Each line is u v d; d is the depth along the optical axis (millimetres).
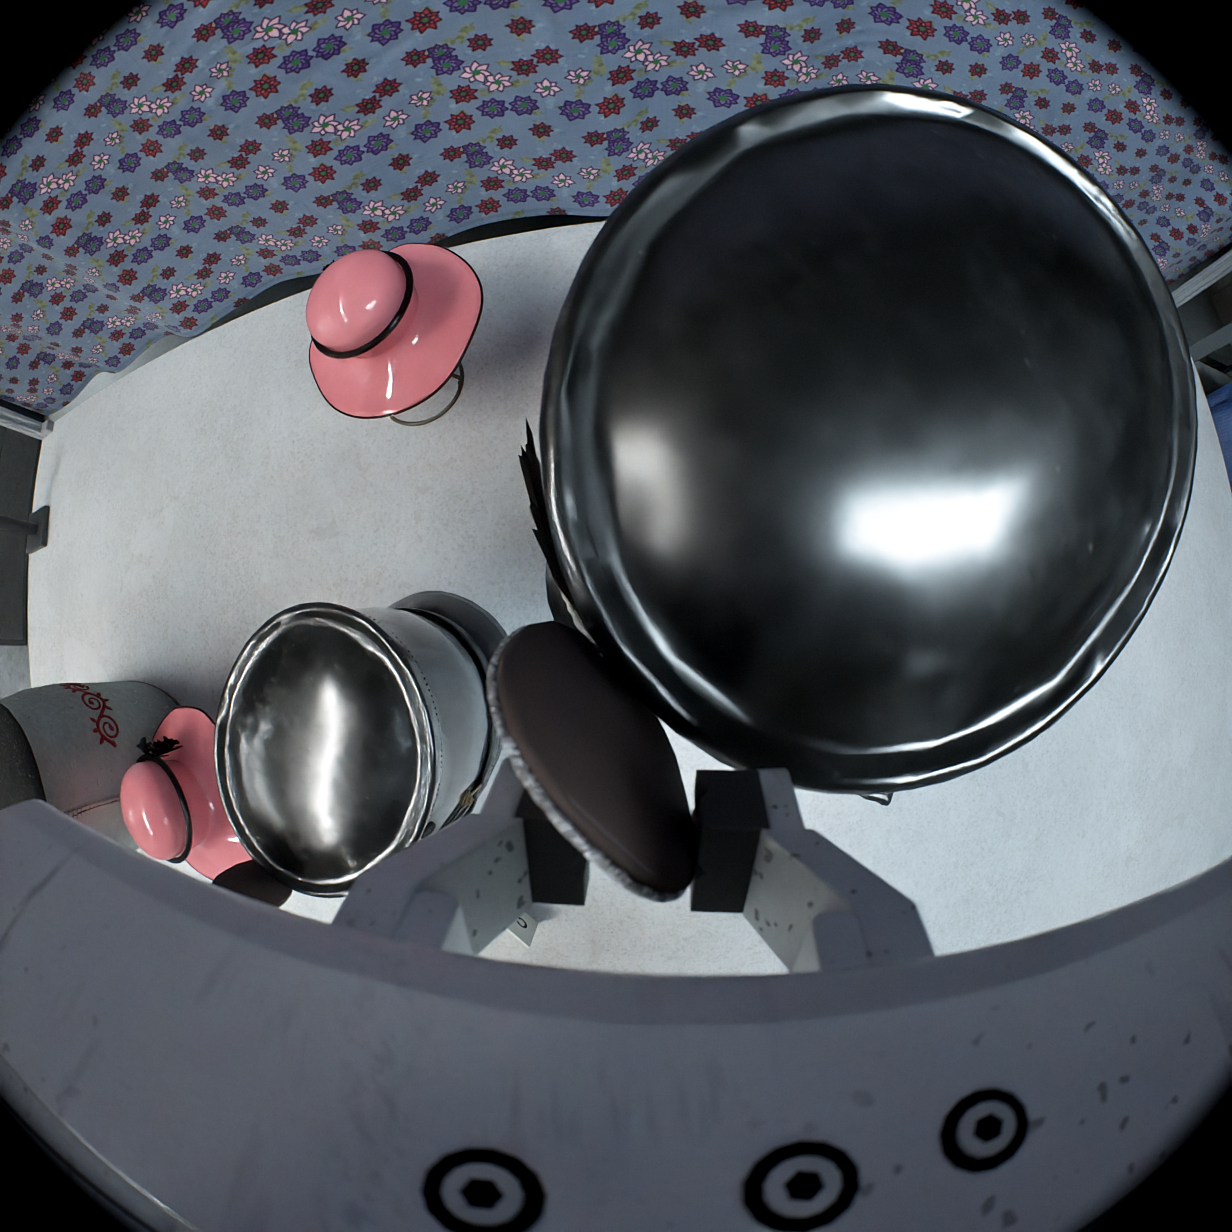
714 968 465
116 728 383
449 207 462
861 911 56
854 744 114
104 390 523
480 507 490
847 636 104
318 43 203
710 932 467
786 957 70
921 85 276
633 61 294
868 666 105
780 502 99
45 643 512
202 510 504
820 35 245
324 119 286
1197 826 437
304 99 254
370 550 493
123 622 505
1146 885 440
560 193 465
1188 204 249
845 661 105
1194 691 448
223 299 489
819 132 89
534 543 487
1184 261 368
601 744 83
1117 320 82
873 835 465
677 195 95
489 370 496
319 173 349
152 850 312
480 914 72
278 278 505
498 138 377
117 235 300
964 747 112
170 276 403
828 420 94
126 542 509
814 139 89
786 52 269
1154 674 454
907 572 99
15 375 391
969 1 146
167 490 508
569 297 98
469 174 421
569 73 297
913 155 83
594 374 103
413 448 495
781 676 109
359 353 349
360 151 340
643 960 468
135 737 403
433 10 209
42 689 332
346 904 57
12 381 396
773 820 75
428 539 491
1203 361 769
